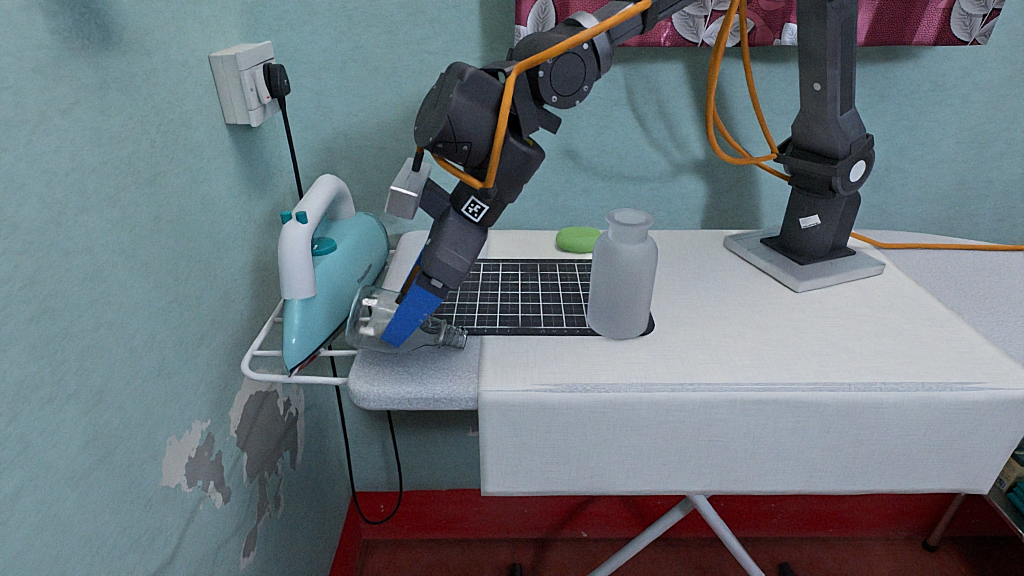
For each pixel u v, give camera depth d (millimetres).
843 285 721
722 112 870
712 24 707
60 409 453
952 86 852
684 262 774
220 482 703
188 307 635
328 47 820
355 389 554
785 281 716
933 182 930
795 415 564
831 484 615
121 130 525
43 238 437
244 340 769
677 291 708
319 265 648
